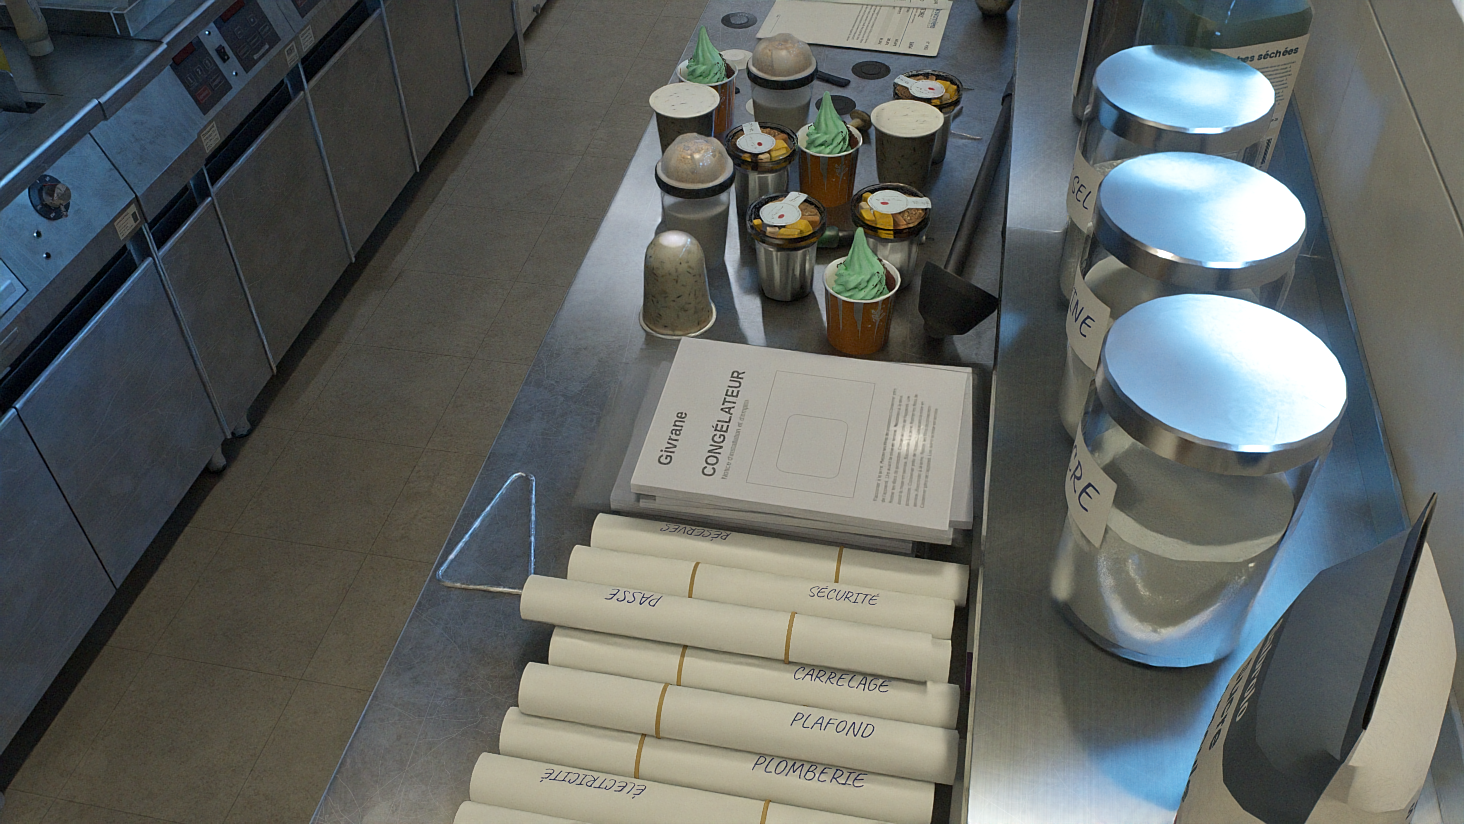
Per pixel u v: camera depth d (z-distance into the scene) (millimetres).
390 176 3029
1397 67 690
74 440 2013
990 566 614
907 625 1116
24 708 1970
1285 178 866
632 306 1520
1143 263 572
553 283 3055
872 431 1198
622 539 1192
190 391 2316
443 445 2642
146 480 2216
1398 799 380
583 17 4142
